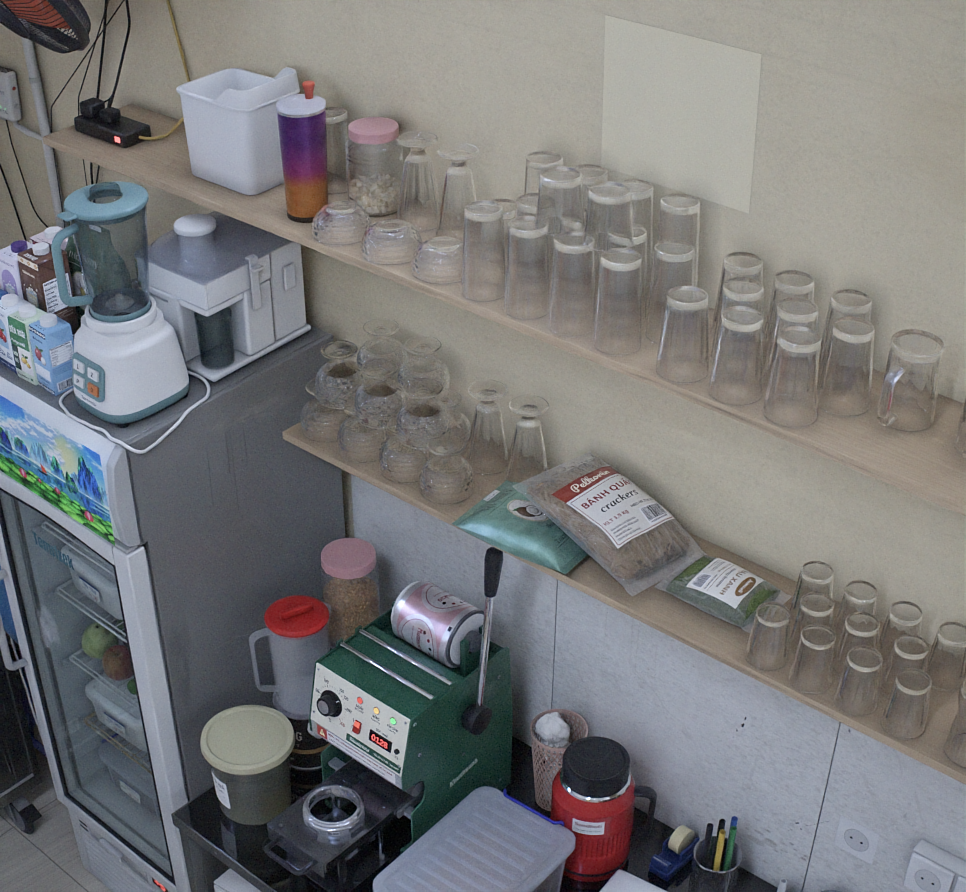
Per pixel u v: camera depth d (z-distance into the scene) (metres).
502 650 2.782
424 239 2.546
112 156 2.911
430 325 2.793
